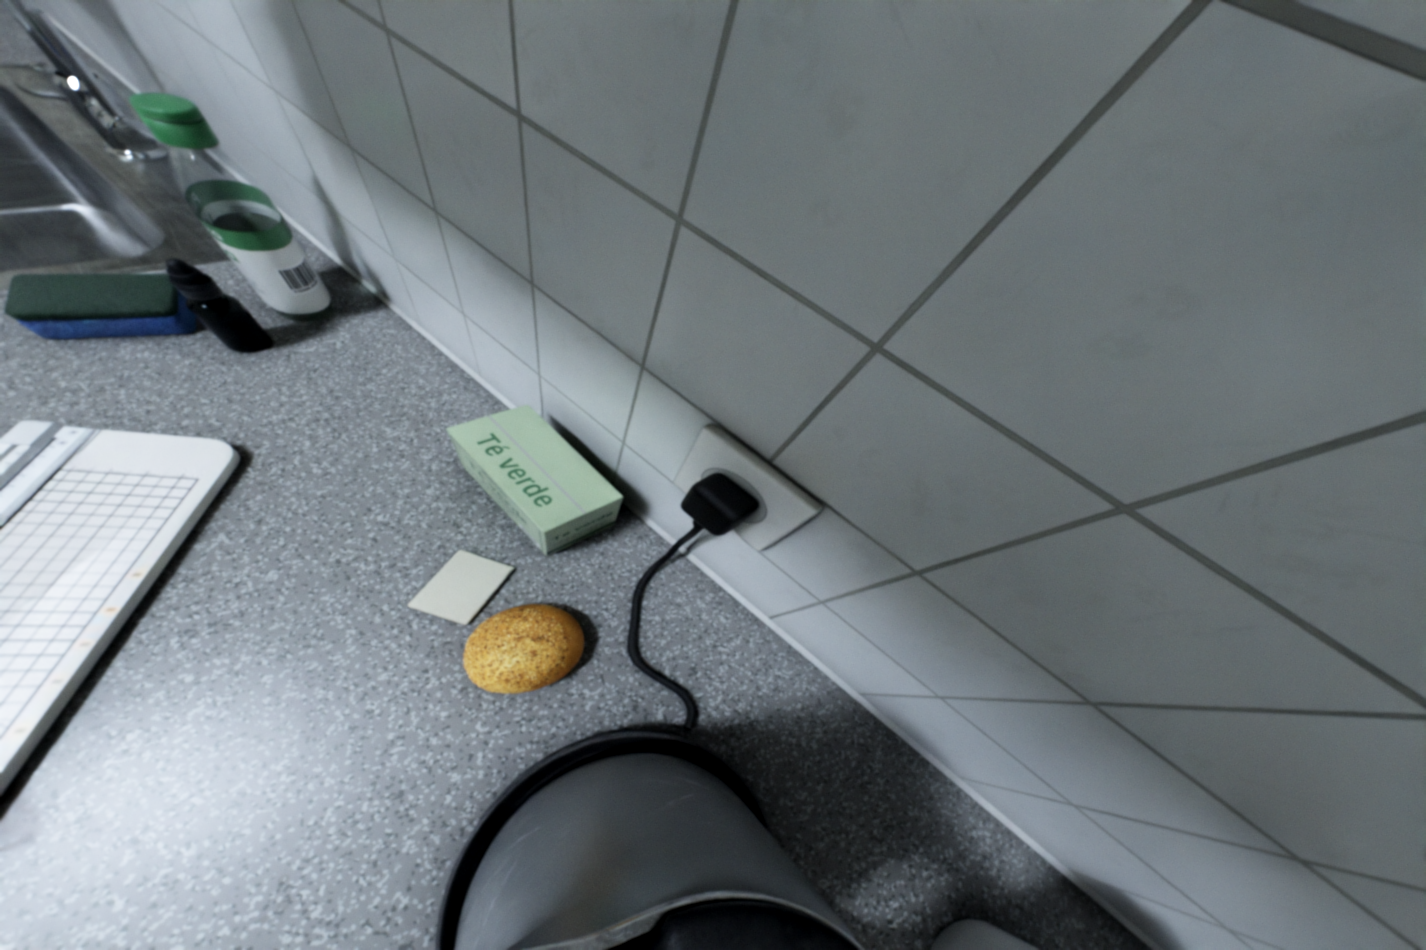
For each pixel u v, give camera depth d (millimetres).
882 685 334
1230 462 118
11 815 236
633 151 173
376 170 317
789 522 254
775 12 118
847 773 342
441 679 315
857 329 162
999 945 274
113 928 224
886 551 231
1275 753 165
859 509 224
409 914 250
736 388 224
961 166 114
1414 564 109
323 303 453
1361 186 81
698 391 245
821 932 128
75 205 674
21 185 634
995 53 99
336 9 231
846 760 347
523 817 237
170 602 303
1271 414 108
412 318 484
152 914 229
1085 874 323
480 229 280
